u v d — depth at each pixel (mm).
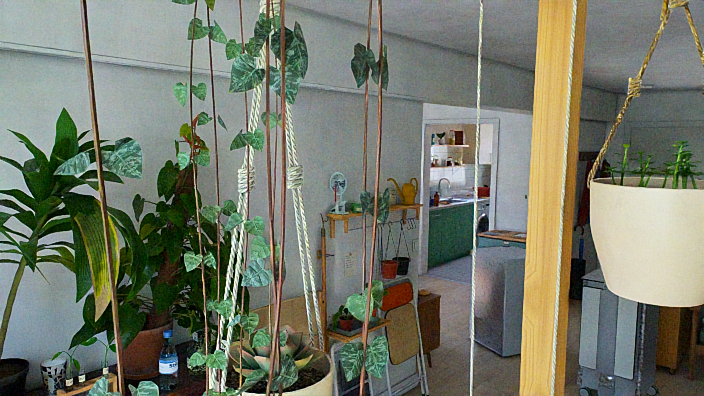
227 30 2349
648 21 2875
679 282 518
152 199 2262
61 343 2032
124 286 2063
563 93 641
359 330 3112
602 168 6894
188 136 1987
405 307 3694
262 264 173
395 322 3591
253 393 399
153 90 2227
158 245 2128
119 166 146
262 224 348
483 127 9010
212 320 2546
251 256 333
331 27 2843
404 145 3632
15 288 1703
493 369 4294
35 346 1965
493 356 4554
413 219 3576
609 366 3601
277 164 2776
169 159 2307
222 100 2488
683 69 4682
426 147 7091
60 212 1644
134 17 2031
